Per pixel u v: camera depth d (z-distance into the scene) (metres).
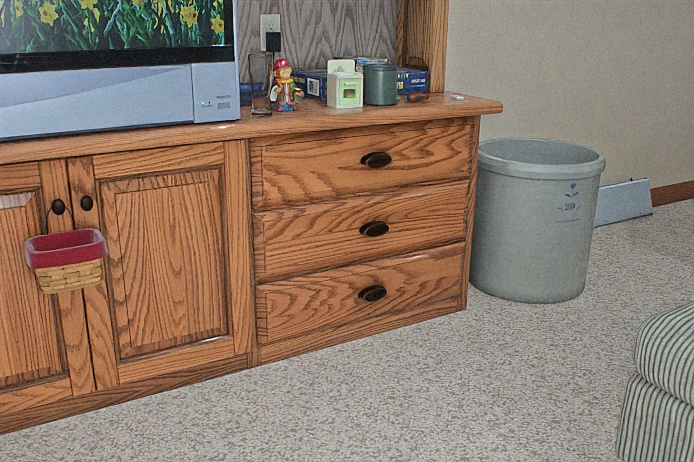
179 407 1.793
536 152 2.667
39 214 1.548
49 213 1.548
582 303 2.426
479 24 2.637
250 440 1.664
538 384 1.916
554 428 1.718
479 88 2.731
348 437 1.680
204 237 1.765
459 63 2.643
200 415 1.760
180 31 1.590
